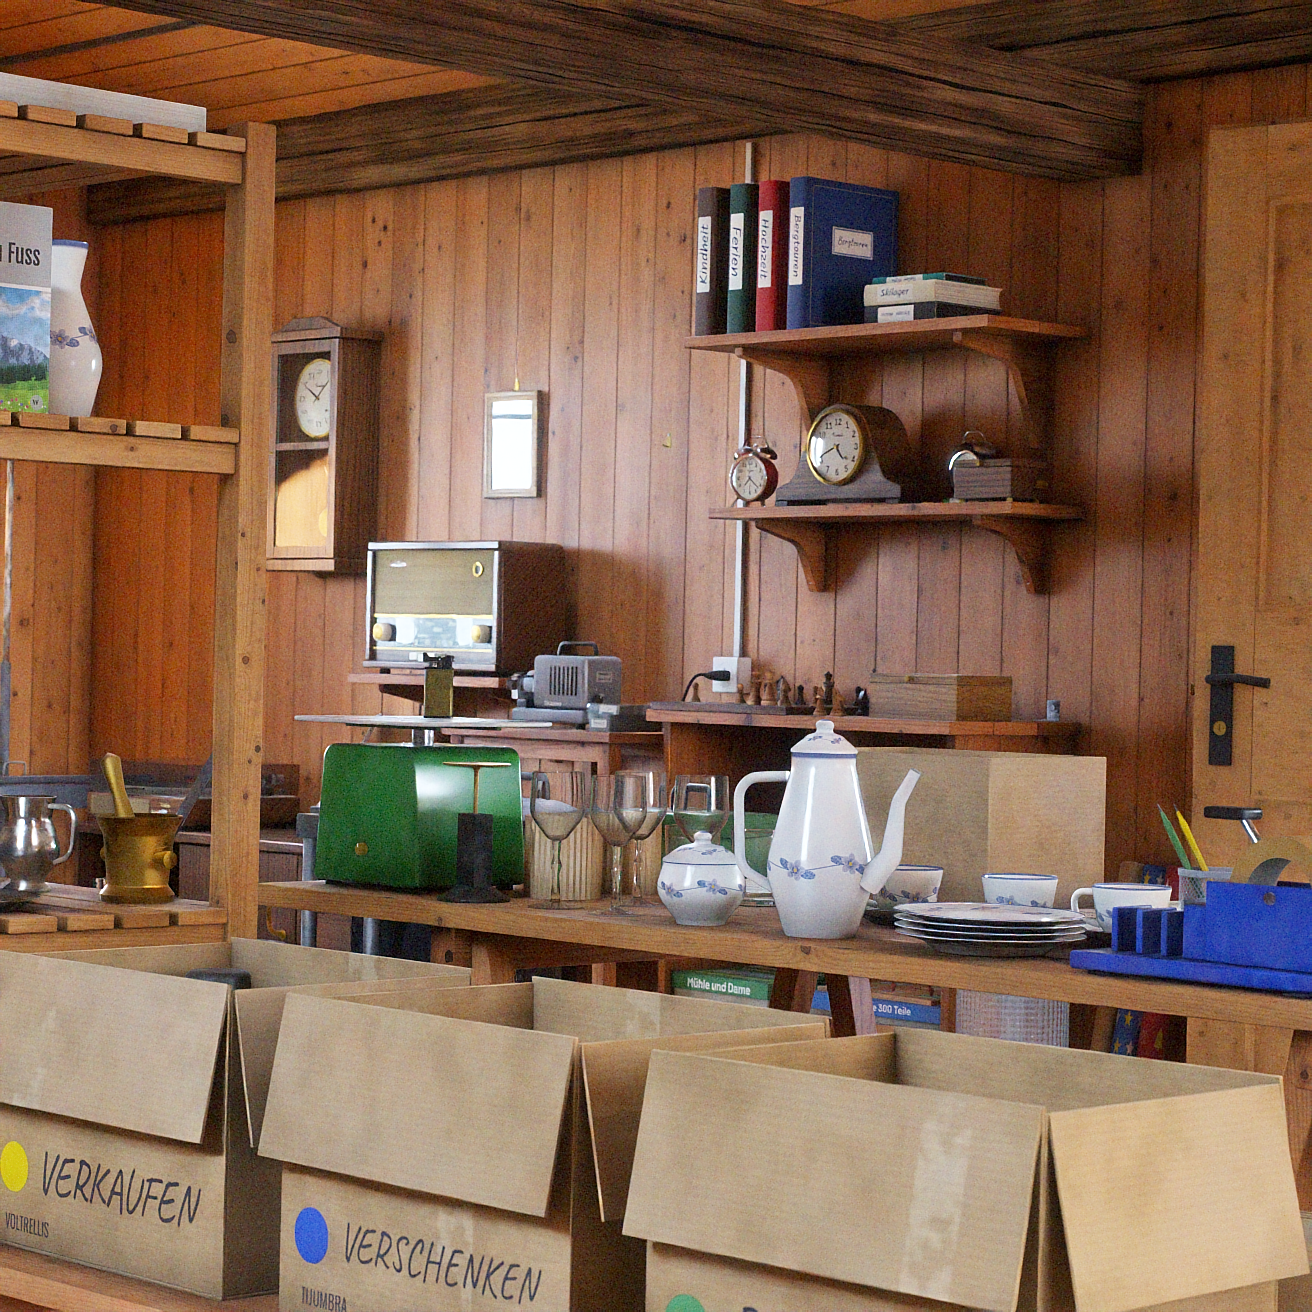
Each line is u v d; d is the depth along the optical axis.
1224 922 3.099
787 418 6.789
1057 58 6.228
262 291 3.619
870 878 3.516
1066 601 6.248
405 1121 2.826
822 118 5.600
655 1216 2.586
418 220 7.667
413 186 7.682
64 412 3.741
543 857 3.987
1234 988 3.092
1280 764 5.669
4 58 8.316
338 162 7.815
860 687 6.498
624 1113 2.713
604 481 7.190
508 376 7.426
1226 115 5.997
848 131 5.718
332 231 7.902
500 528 7.438
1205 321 5.770
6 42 8.241
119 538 8.529
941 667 6.473
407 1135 2.820
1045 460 6.291
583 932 3.689
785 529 6.618
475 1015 3.135
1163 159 6.099
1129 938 3.215
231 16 4.800
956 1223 2.377
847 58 5.562
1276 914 3.056
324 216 7.925
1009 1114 2.364
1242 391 5.724
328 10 4.791
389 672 7.389
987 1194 2.362
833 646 6.685
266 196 3.621
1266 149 5.702
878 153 6.617
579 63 5.136
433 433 7.616
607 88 5.343
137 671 8.461
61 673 8.556
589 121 7.181
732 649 6.894
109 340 8.575
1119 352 6.165
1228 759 5.722
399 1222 2.859
